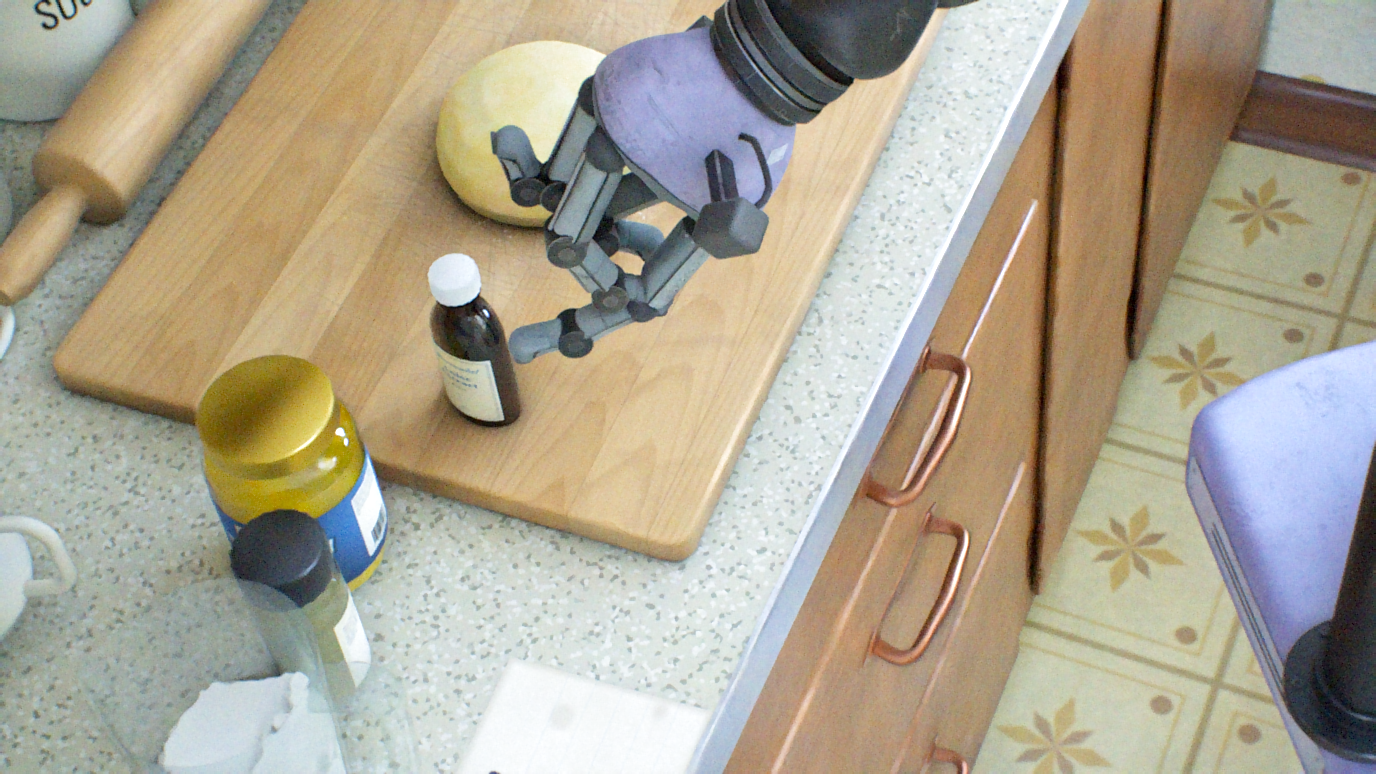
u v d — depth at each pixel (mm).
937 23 1293
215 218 1236
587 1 1320
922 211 1218
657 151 921
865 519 1299
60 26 1278
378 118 1274
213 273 1211
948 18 1310
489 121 1200
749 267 1180
